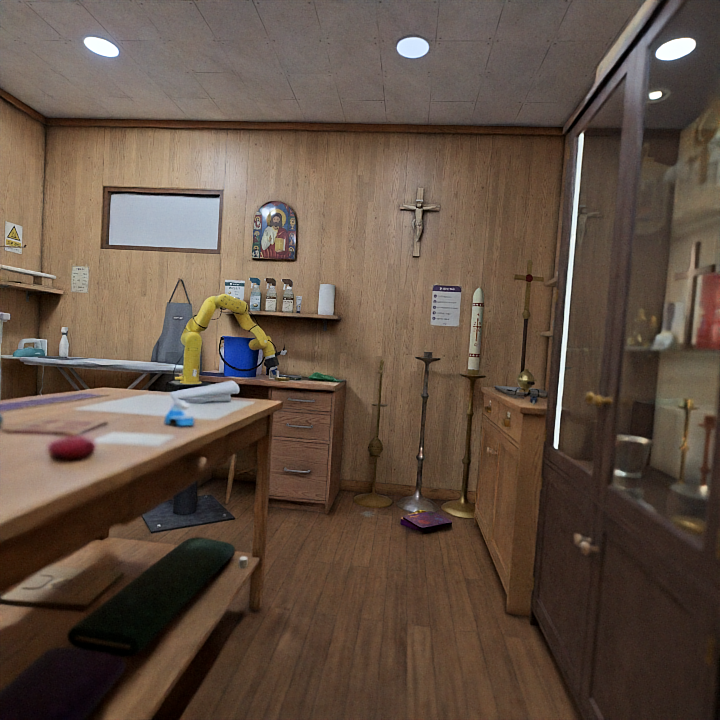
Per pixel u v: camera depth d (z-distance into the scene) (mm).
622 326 1287
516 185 3351
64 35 2608
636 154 1269
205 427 1274
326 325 3521
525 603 1988
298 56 2662
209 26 2454
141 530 2597
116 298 3682
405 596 2083
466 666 1644
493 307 3397
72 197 3688
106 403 1572
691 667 893
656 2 1179
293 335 3552
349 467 3546
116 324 3690
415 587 2168
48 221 3716
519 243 3363
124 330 3685
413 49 2527
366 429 3522
